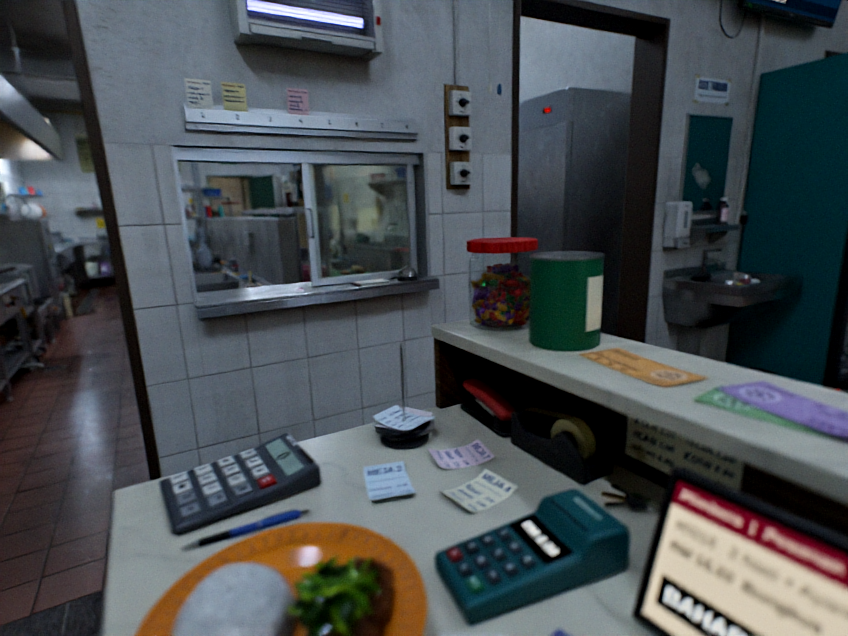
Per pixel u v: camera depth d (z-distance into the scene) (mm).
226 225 4520
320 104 1713
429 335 2103
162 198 1534
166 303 1591
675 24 2478
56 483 2536
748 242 3032
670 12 2446
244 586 426
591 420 749
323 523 567
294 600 462
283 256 2926
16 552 2026
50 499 2392
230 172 10916
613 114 3238
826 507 498
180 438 1687
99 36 1395
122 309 1525
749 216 3008
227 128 1575
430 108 1916
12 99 3821
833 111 2603
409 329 2049
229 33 1544
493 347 749
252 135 1626
